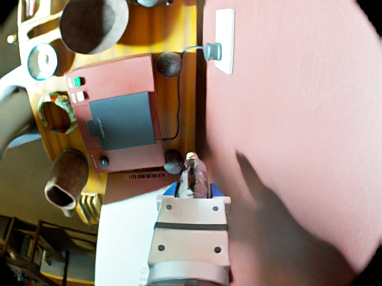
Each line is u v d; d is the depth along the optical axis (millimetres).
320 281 117
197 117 665
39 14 323
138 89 432
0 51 820
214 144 488
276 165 219
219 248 142
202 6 435
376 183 79
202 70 529
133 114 452
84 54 391
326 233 127
